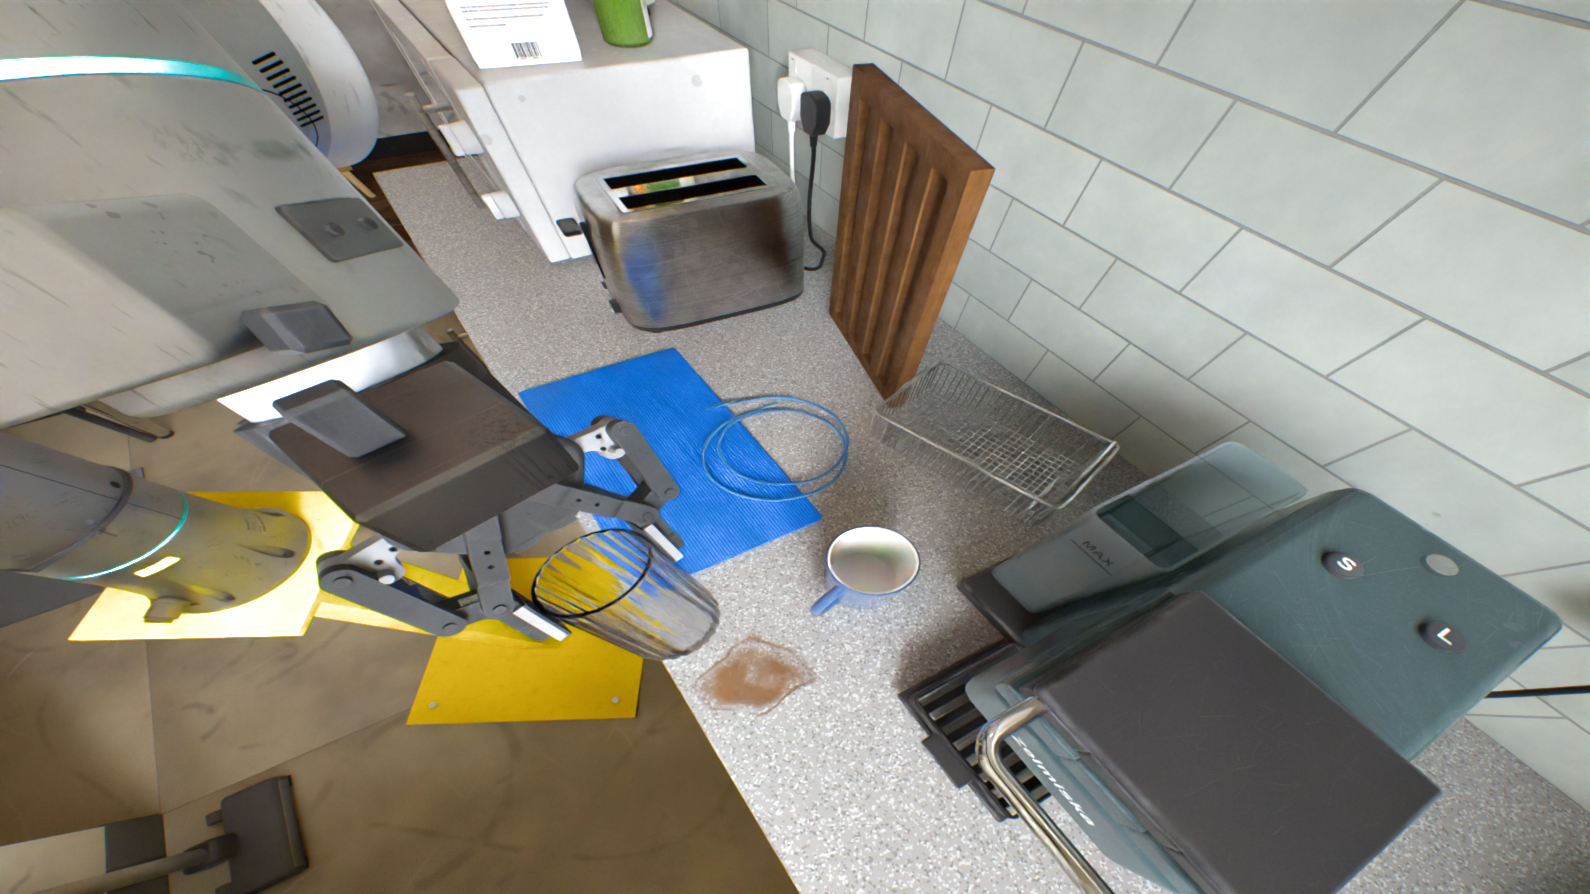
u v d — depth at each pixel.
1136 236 0.472
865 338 0.660
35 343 0.101
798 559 0.543
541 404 0.640
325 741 1.184
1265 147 0.366
